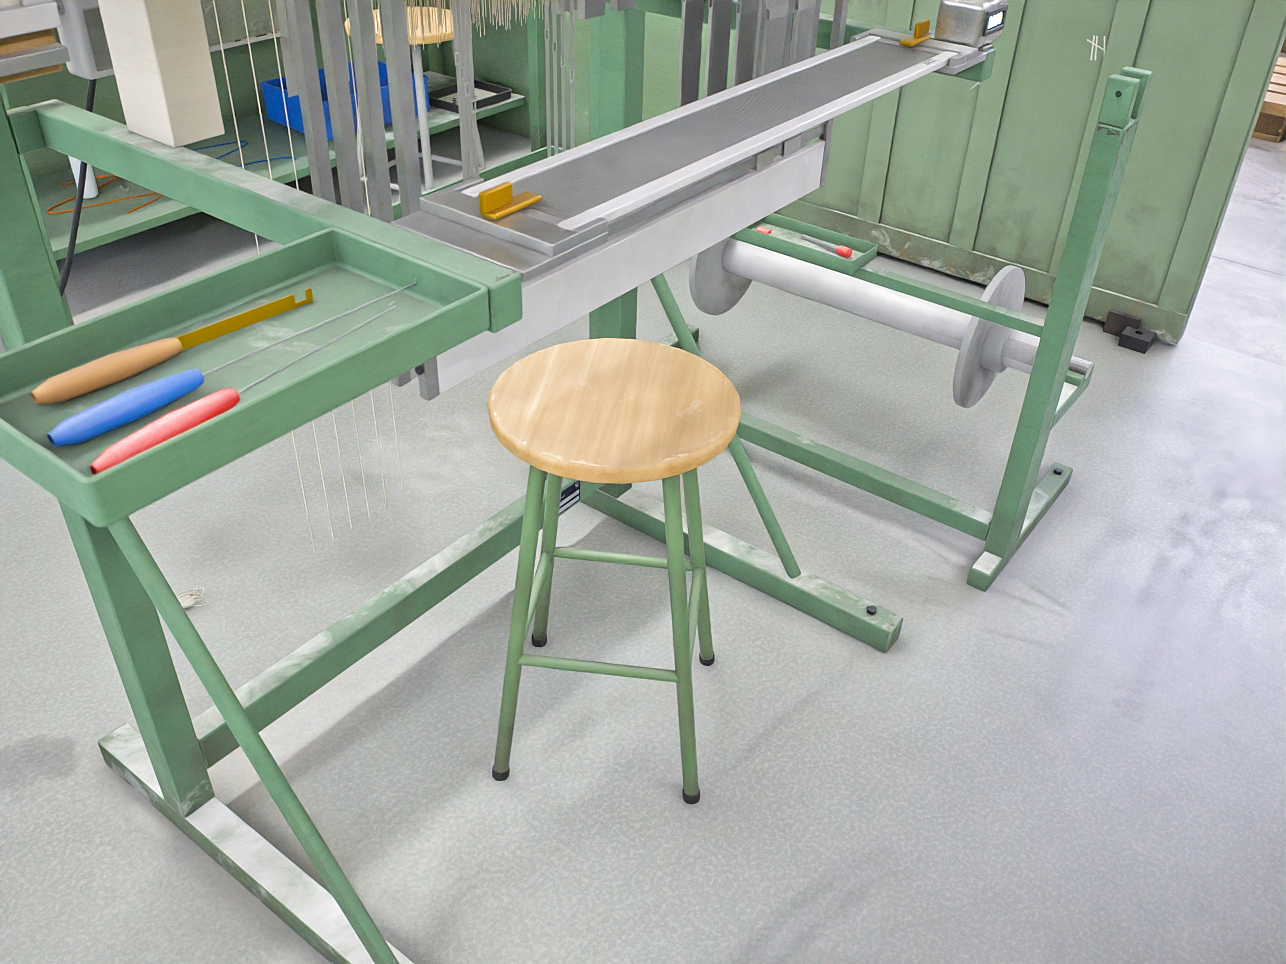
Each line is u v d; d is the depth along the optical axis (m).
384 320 0.718
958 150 2.878
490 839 1.519
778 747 1.670
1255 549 2.106
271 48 3.416
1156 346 2.777
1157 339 2.809
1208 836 1.557
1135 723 1.731
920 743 1.685
